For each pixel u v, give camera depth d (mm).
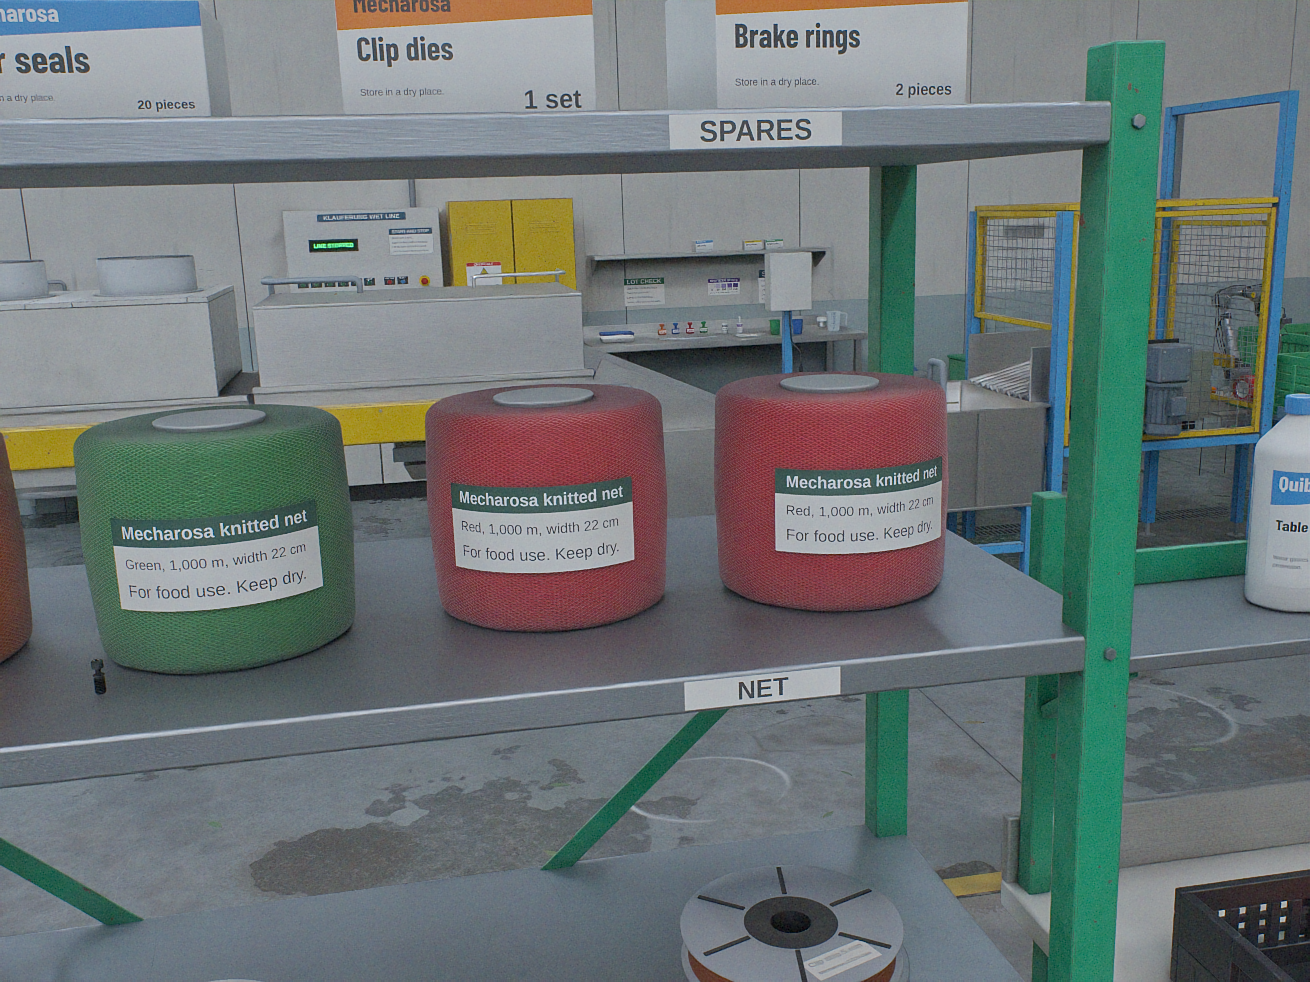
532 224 7313
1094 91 915
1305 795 1631
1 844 1319
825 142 860
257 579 947
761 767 3873
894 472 1025
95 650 1023
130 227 7319
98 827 3630
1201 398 5473
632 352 8057
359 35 883
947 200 8256
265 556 947
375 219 7287
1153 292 6045
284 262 7526
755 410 1041
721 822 3539
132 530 926
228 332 4944
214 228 7409
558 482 993
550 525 997
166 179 1038
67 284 7318
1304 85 8581
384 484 7643
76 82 842
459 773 3898
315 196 7482
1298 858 1613
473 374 4740
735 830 3491
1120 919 1489
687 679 926
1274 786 1619
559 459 990
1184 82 8407
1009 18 8081
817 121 856
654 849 3402
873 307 1374
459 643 1011
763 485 1045
